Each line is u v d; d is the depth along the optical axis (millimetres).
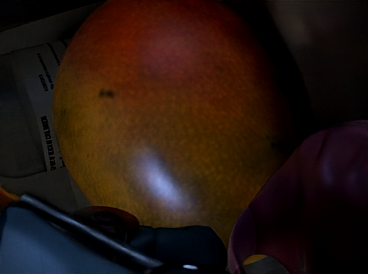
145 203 226
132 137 222
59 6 322
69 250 64
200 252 125
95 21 247
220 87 225
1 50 411
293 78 260
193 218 221
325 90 239
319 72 240
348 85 224
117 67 227
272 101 236
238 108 225
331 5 219
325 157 176
